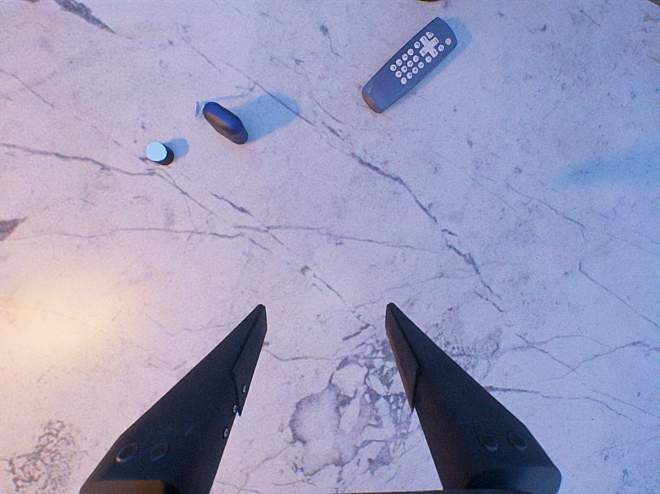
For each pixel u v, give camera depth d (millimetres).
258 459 363
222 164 340
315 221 358
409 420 388
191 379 91
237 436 358
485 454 67
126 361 337
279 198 351
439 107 372
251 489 364
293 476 371
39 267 320
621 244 419
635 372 433
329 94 353
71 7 312
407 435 389
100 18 316
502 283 397
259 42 339
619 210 416
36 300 321
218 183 341
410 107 367
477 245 389
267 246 352
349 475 381
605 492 437
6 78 307
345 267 366
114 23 318
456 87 374
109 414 337
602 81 402
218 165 340
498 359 402
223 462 358
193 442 72
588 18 394
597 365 424
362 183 364
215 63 334
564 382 418
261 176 347
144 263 334
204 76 333
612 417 432
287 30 343
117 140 324
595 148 406
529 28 384
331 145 356
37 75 311
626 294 424
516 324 403
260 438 362
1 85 307
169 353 343
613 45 402
